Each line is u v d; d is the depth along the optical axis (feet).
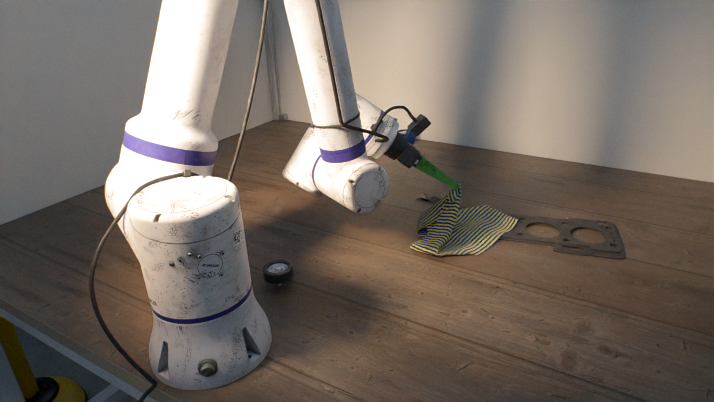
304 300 3.171
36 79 4.325
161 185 2.535
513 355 2.664
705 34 4.253
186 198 2.377
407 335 2.838
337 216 4.240
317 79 2.735
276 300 3.181
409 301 3.127
